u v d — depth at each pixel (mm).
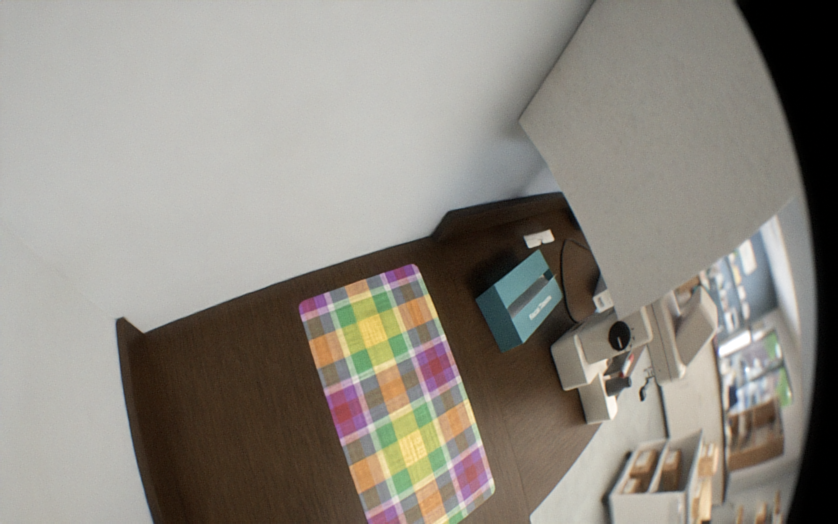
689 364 244
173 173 232
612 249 256
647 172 176
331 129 272
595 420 519
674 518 706
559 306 638
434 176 417
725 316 2114
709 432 1070
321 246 479
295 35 169
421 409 497
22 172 125
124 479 279
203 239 335
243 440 435
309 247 466
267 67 186
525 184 557
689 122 96
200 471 408
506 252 647
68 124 130
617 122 192
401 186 412
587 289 690
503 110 316
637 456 1421
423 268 584
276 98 215
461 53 221
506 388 540
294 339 497
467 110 303
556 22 180
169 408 426
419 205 483
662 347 305
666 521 769
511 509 466
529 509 470
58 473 164
